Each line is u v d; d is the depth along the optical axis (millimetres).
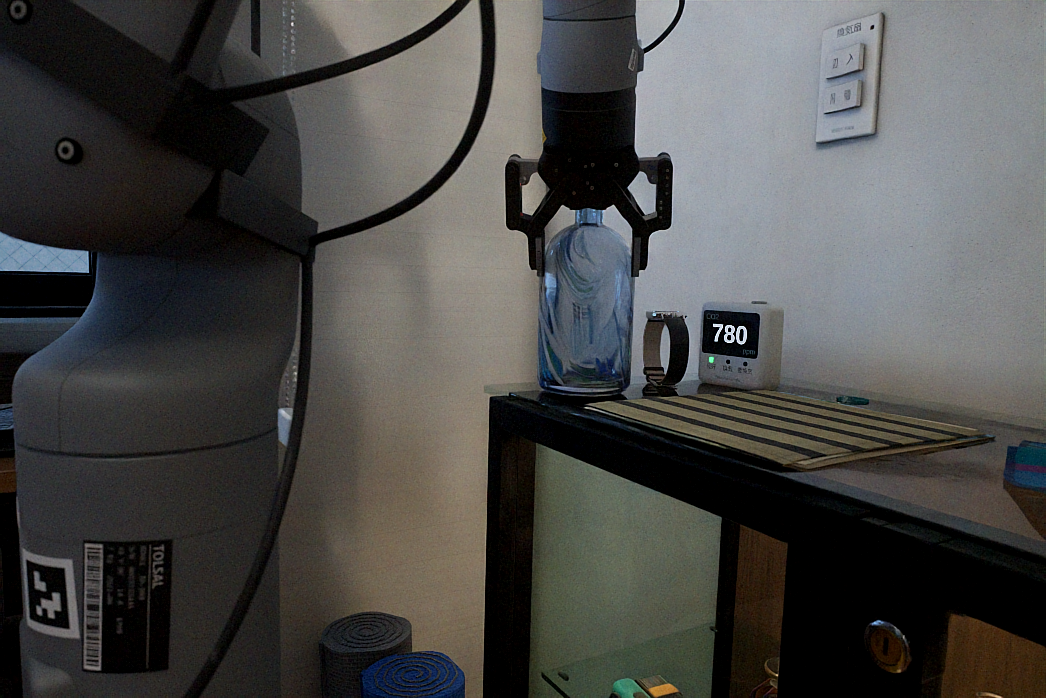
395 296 1170
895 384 736
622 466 541
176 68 212
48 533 248
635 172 600
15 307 1010
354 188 1118
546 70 558
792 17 829
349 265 1127
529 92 1253
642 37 1053
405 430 1203
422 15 1143
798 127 827
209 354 265
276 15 1036
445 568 1268
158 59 212
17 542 933
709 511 466
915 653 350
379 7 1108
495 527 718
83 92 212
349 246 1124
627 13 532
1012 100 634
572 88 548
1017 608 310
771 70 857
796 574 409
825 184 799
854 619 378
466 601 1296
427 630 1263
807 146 818
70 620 249
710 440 479
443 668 985
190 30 209
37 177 221
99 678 251
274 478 294
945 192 687
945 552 336
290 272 299
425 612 1257
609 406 596
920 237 709
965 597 328
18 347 924
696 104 964
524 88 1247
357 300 1139
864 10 752
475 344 1251
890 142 733
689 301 987
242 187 259
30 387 247
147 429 245
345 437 1153
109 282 304
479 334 1253
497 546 716
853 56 747
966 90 667
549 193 638
